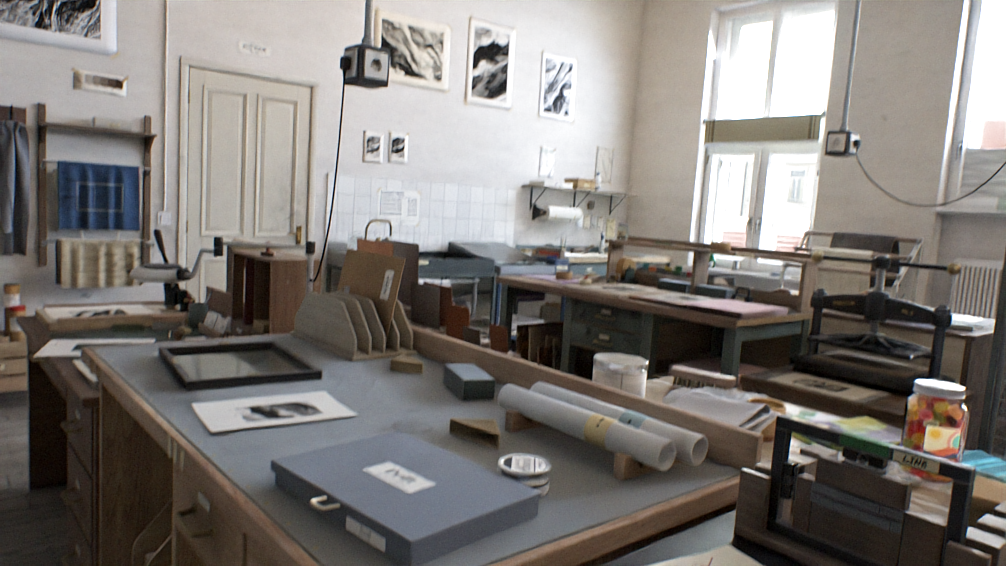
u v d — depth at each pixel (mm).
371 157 5845
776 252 3801
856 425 1536
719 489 1174
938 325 2957
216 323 2798
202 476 1122
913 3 5715
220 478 1080
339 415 1414
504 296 4434
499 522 957
